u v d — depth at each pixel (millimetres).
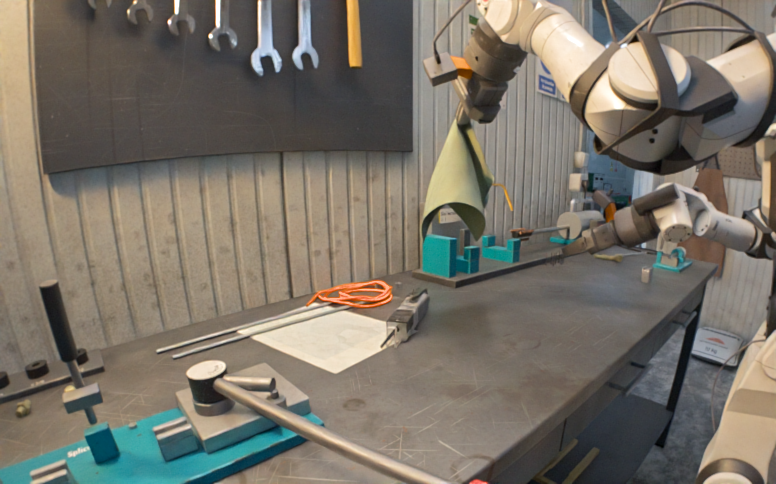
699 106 299
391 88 1009
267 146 830
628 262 1404
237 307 897
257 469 406
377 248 1147
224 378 434
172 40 614
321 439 342
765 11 1993
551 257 1327
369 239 1119
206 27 649
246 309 915
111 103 578
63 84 506
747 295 2716
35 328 588
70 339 314
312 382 588
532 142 1540
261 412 381
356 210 1063
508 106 1382
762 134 325
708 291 2939
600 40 5799
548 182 1694
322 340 732
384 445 455
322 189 974
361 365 642
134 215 682
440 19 1061
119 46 550
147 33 576
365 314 862
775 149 465
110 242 661
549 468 1387
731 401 633
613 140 394
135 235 694
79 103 537
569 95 399
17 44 434
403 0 941
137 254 707
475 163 729
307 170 930
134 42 566
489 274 1131
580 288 1064
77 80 521
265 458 421
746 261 2663
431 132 1167
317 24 809
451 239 1031
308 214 966
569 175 1812
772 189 496
